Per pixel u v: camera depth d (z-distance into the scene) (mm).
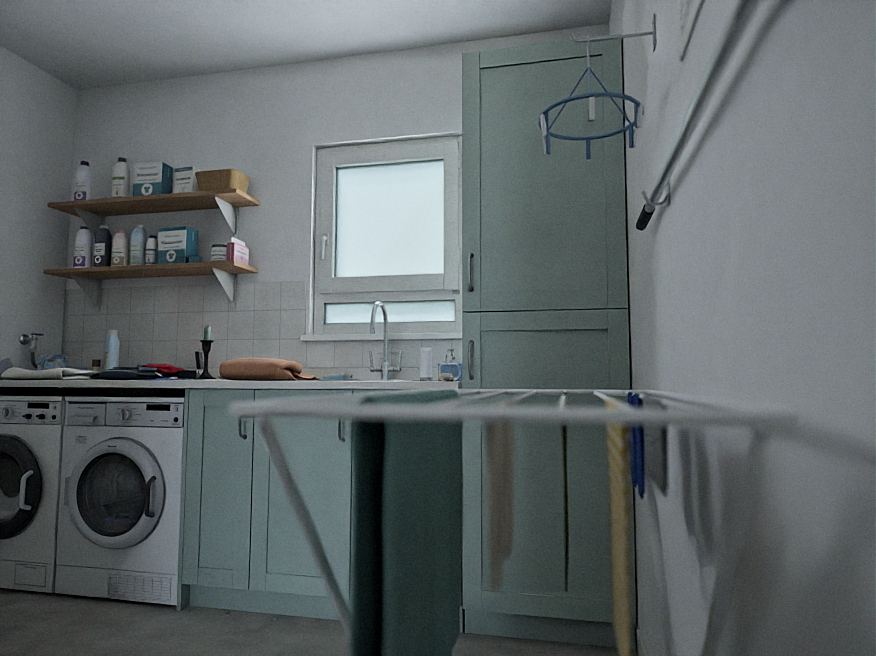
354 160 3024
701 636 1006
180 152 3230
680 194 1124
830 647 503
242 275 3081
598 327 2077
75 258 3132
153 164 3068
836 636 491
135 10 2676
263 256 3063
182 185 3046
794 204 565
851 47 448
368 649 682
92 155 3359
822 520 514
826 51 491
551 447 2085
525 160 2194
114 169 3137
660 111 1341
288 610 2300
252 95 3160
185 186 3039
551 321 2114
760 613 688
